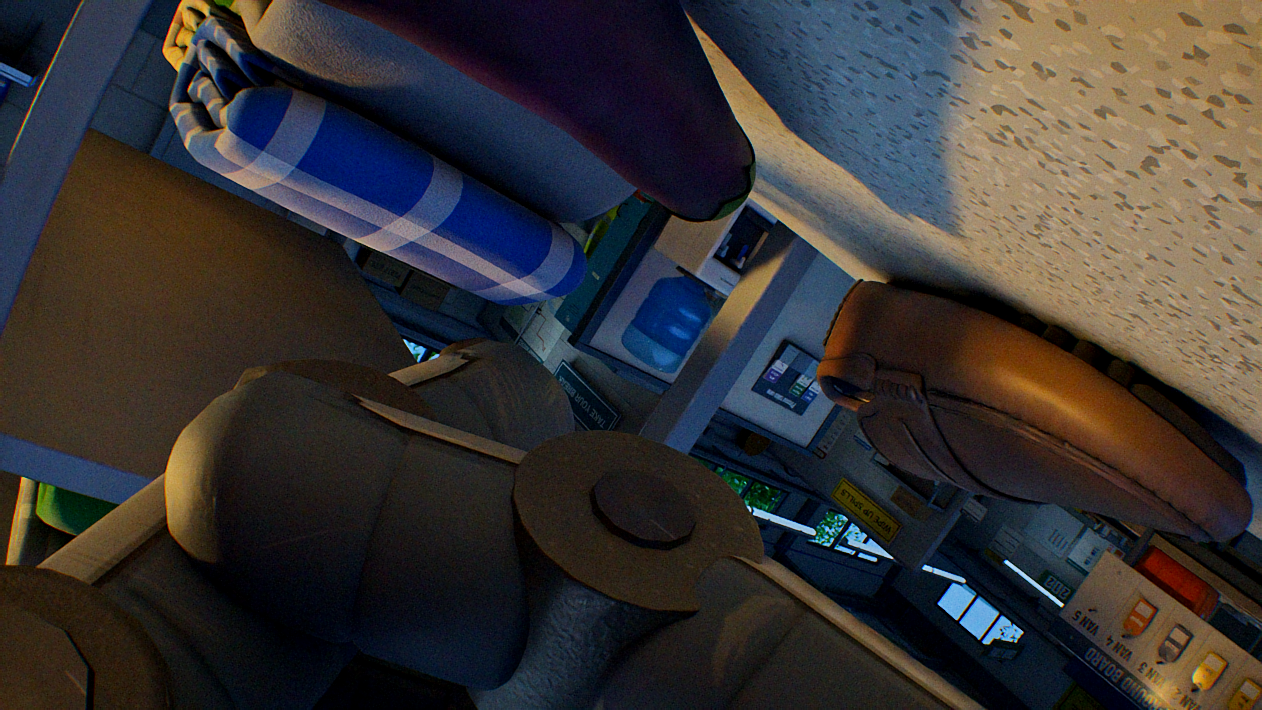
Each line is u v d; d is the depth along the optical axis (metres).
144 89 2.475
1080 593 2.698
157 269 0.775
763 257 0.632
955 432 0.297
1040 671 11.642
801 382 4.347
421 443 0.050
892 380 0.325
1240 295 0.130
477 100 0.525
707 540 0.050
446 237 0.572
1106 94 0.101
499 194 0.585
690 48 0.171
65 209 0.758
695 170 0.208
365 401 0.054
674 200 0.227
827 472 9.789
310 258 1.161
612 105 0.162
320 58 0.485
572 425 0.085
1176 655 2.369
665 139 0.186
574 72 0.145
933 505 8.349
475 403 0.075
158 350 0.628
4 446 0.418
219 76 0.504
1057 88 0.110
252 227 1.125
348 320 1.006
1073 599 2.709
